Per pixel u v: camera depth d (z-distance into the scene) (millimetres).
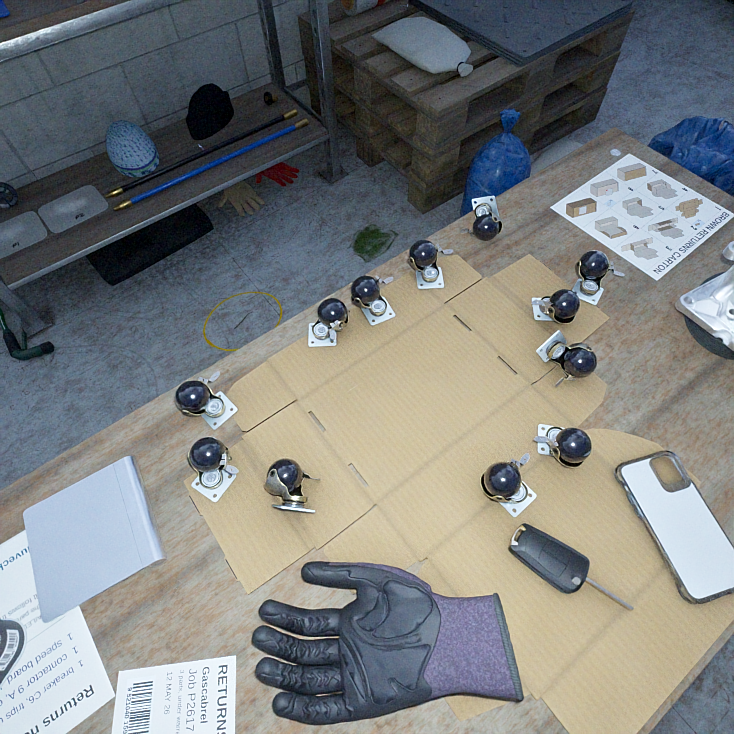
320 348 665
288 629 477
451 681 424
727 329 602
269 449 593
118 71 1702
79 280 1788
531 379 635
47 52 1547
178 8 1682
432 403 620
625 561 522
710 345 651
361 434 601
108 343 1645
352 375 643
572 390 626
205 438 549
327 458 586
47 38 1162
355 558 528
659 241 756
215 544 541
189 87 1885
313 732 455
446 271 730
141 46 1693
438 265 736
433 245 692
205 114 1785
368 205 1959
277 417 614
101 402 1533
